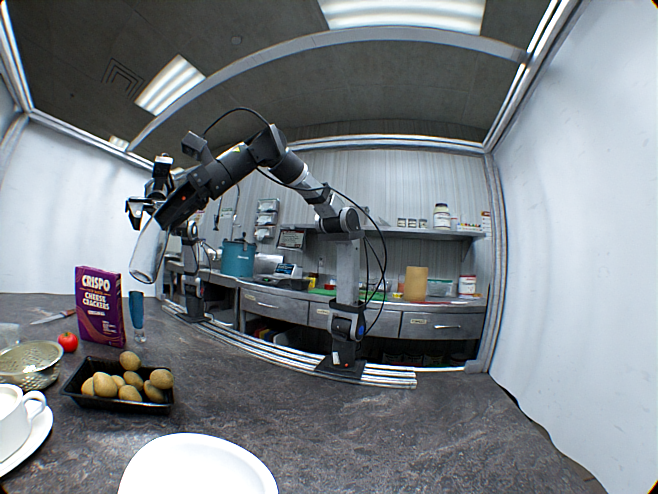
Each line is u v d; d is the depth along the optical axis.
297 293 1.194
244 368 0.469
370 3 0.594
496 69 0.770
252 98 1.739
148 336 0.437
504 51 0.148
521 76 0.173
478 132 1.636
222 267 1.676
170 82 1.159
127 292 0.698
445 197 1.713
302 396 0.383
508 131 0.349
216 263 2.333
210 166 0.266
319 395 0.395
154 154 2.614
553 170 0.206
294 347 1.575
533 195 0.308
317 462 0.176
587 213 0.124
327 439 0.238
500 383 0.313
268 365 0.520
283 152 0.324
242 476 0.114
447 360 1.493
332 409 0.340
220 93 1.572
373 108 1.846
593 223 0.110
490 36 0.506
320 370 0.488
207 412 0.240
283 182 0.387
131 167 0.674
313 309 1.154
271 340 1.313
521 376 0.244
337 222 0.470
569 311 0.154
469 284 1.361
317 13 0.725
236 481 0.103
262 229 2.153
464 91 1.213
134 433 0.097
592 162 0.092
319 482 0.131
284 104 1.880
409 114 1.821
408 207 1.813
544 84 0.136
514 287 0.389
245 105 1.847
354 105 1.836
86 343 0.198
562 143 0.157
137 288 0.780
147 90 1.116
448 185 1.714
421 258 1.722
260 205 2.217
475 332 0.857
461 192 1.666
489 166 0.493
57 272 0.275
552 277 0.225
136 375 0.199
